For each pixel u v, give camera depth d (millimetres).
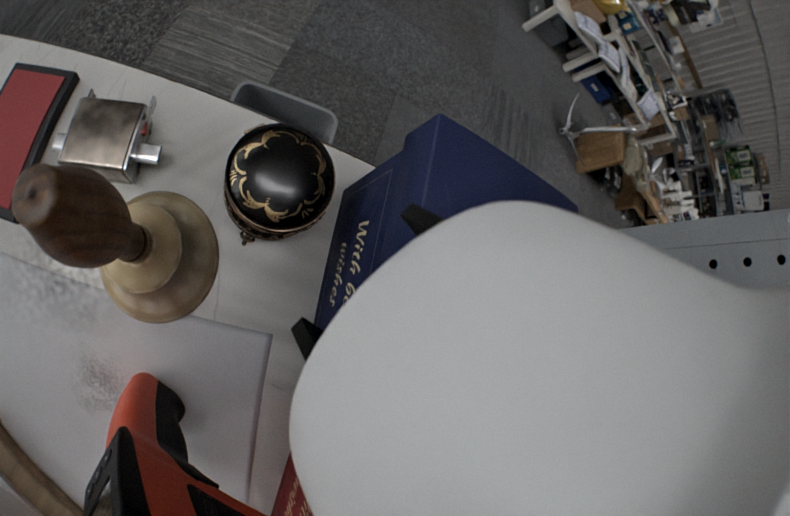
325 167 181
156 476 78
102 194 55
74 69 127
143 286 125
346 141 1212
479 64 1642
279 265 213
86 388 138
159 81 167
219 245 192
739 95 3466
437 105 1455
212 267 183
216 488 102
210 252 181
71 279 138
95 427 137
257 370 201
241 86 644
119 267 116
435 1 1512
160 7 796
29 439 104
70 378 132
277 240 213
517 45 1877
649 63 2289
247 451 191
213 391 184
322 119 786
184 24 862
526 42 1947
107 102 128
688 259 161
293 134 171
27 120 104
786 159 3769
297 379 215
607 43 1847
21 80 94
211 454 178
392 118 1323
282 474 202
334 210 234
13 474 80
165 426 122
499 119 1683
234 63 981
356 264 180
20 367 109
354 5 1244
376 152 1277
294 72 1104
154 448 93
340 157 238
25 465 91
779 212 105
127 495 58
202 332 184
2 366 100
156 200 159
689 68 3718
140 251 106
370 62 1278
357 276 175
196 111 183
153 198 161
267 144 160
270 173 159
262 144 159
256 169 156
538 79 1959
